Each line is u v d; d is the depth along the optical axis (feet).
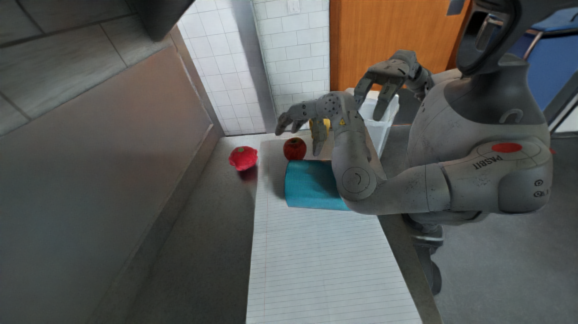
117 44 1.313
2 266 0.772
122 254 1.235
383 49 5.368
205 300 1.208
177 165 1.770
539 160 0.718
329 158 1.969
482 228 4.116
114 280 1.170
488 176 0.776
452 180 0.834
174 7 1.450
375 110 1.466
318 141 1.629
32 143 0.876
